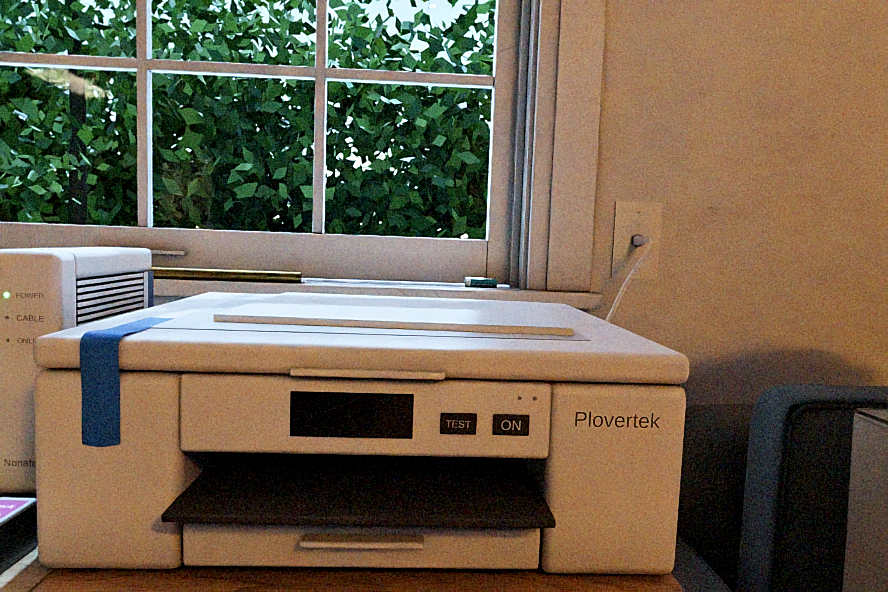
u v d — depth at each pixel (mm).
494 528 440
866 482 603
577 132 952
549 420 438
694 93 972
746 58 971
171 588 425
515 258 1016
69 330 445
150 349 420
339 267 1027
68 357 418
